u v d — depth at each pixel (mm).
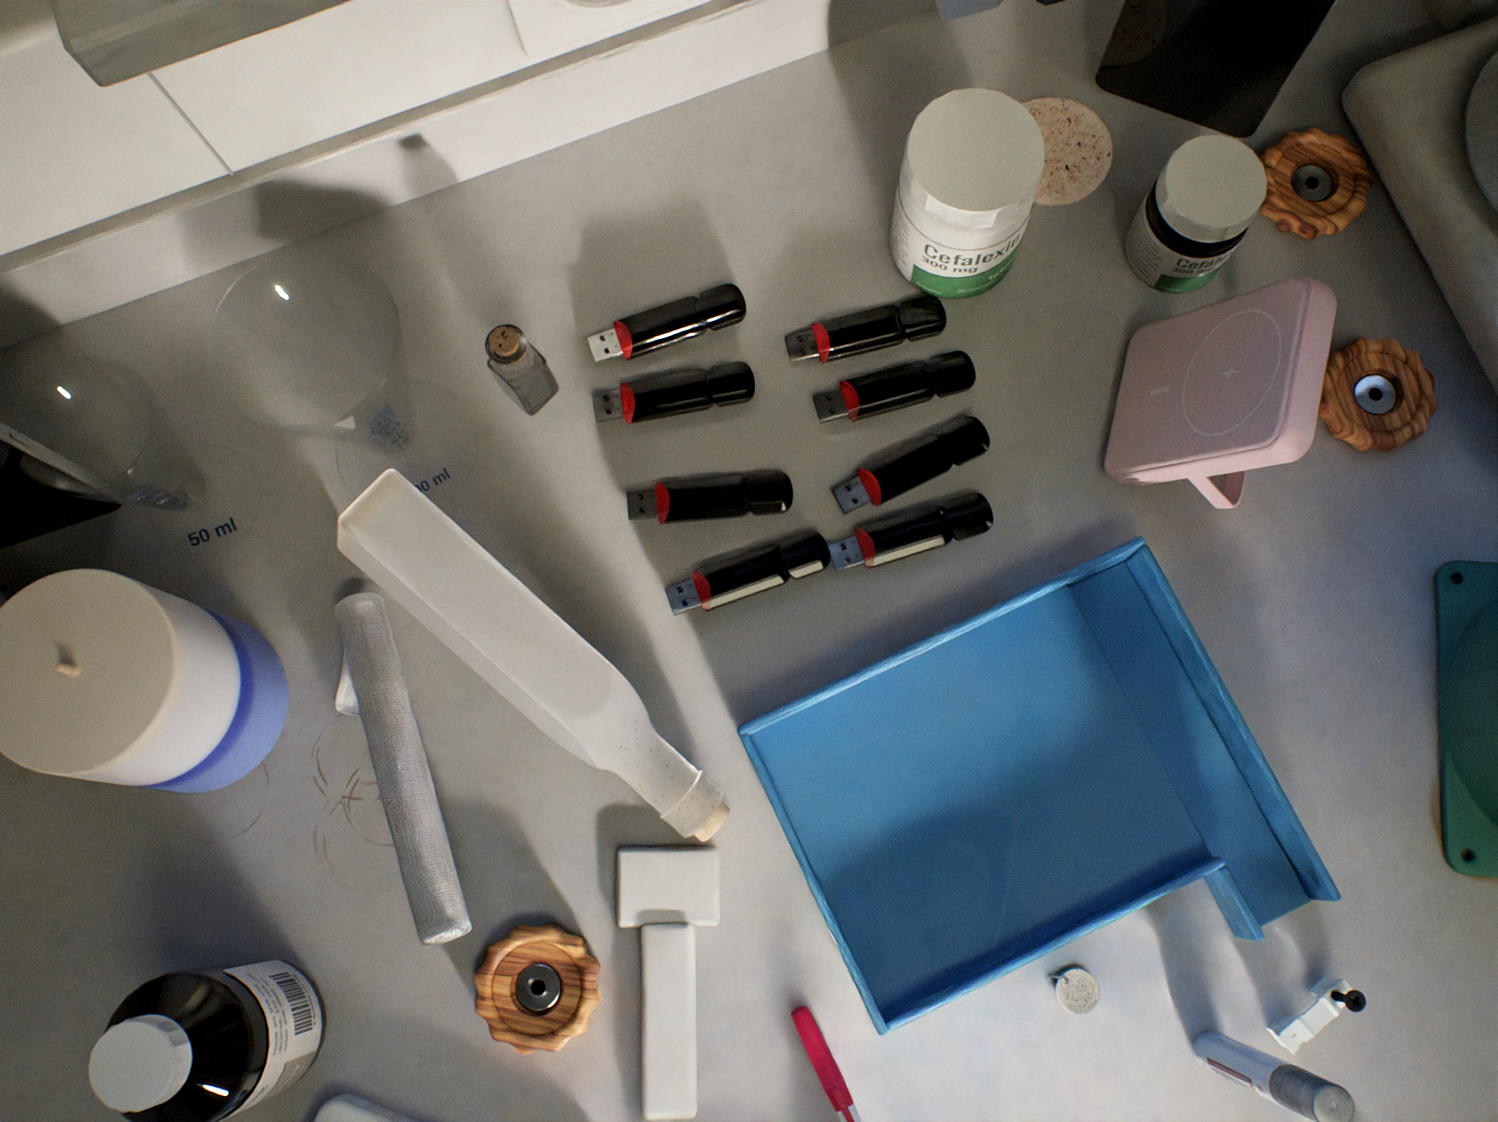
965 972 578
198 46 333
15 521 621
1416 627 621
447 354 661
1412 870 599
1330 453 640
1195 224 591
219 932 605
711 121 684
